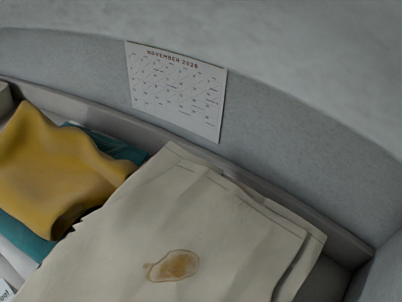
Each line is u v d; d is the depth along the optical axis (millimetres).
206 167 491
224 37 95
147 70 530
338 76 82
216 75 459
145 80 558
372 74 73
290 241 444
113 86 627
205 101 525
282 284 431
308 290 616
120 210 462
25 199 547
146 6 97
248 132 535
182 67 481
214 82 475
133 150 669
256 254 436
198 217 464
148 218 465
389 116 81
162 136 660
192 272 431
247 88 451
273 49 89
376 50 64
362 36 64
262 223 452
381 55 65
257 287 421
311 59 83
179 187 486
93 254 444
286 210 471
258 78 104
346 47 71
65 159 605
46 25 132
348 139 409
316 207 580
